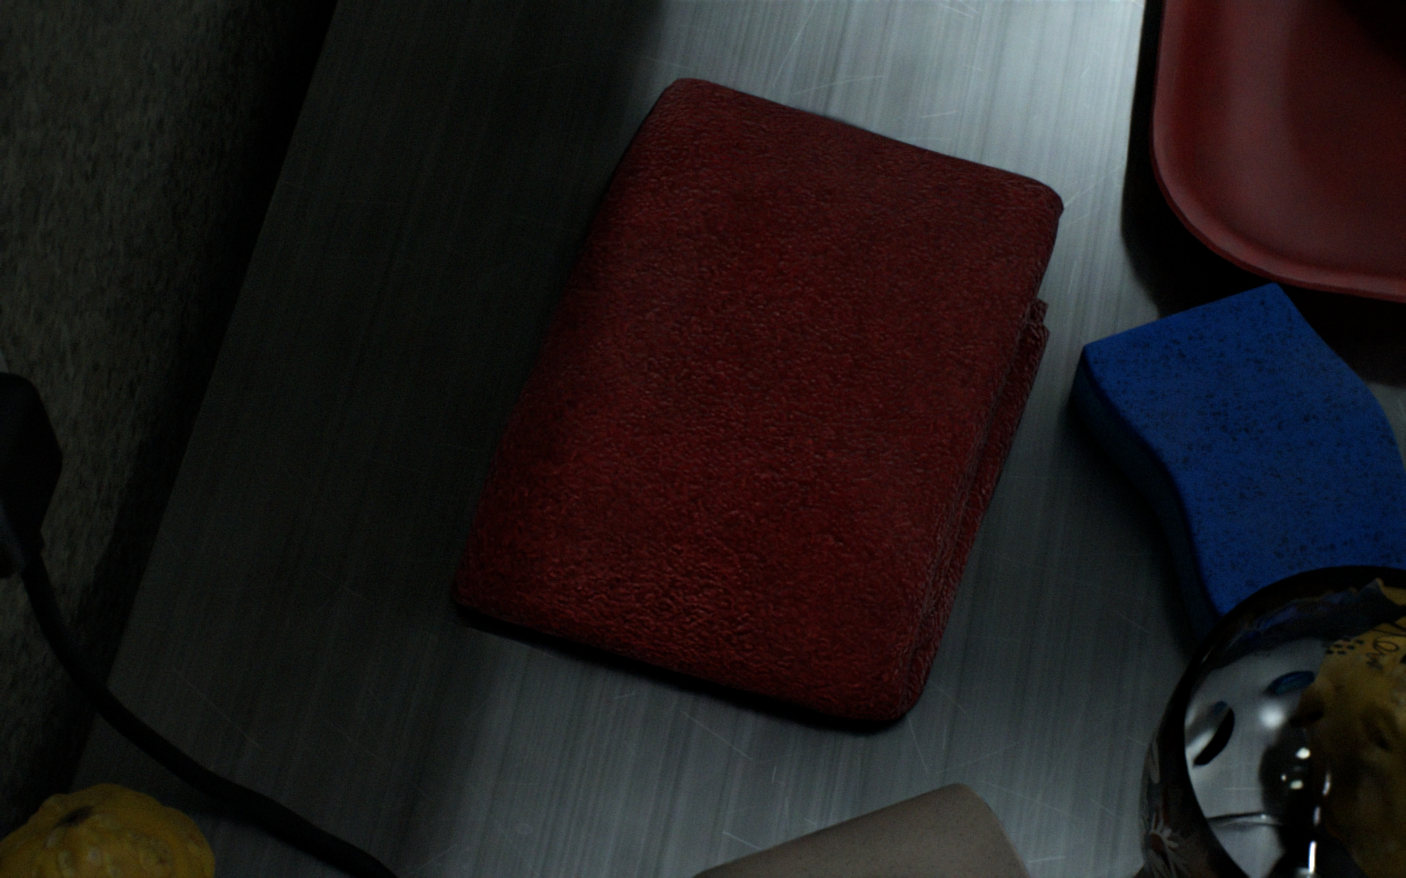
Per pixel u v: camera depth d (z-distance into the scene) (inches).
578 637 30.32
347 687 30.39
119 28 28.79
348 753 30.01
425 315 32.75
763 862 26.70
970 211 32.75
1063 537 31.44
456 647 30.64
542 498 30.65
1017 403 31.90
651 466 30.76
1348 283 32.15
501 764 29.97
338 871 29.35
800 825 29.68
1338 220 33.46
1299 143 34.01
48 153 27.32
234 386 32.23
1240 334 31.55
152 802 27.20
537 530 30.53
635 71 34.56
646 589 30.25
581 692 30.40
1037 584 31.14
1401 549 30.24
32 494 24.45
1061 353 32.64
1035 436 32.08
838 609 30.04
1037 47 34.84
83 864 26.39
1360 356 32.69
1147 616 30.97
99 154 28.88
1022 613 30.96
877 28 34.95
